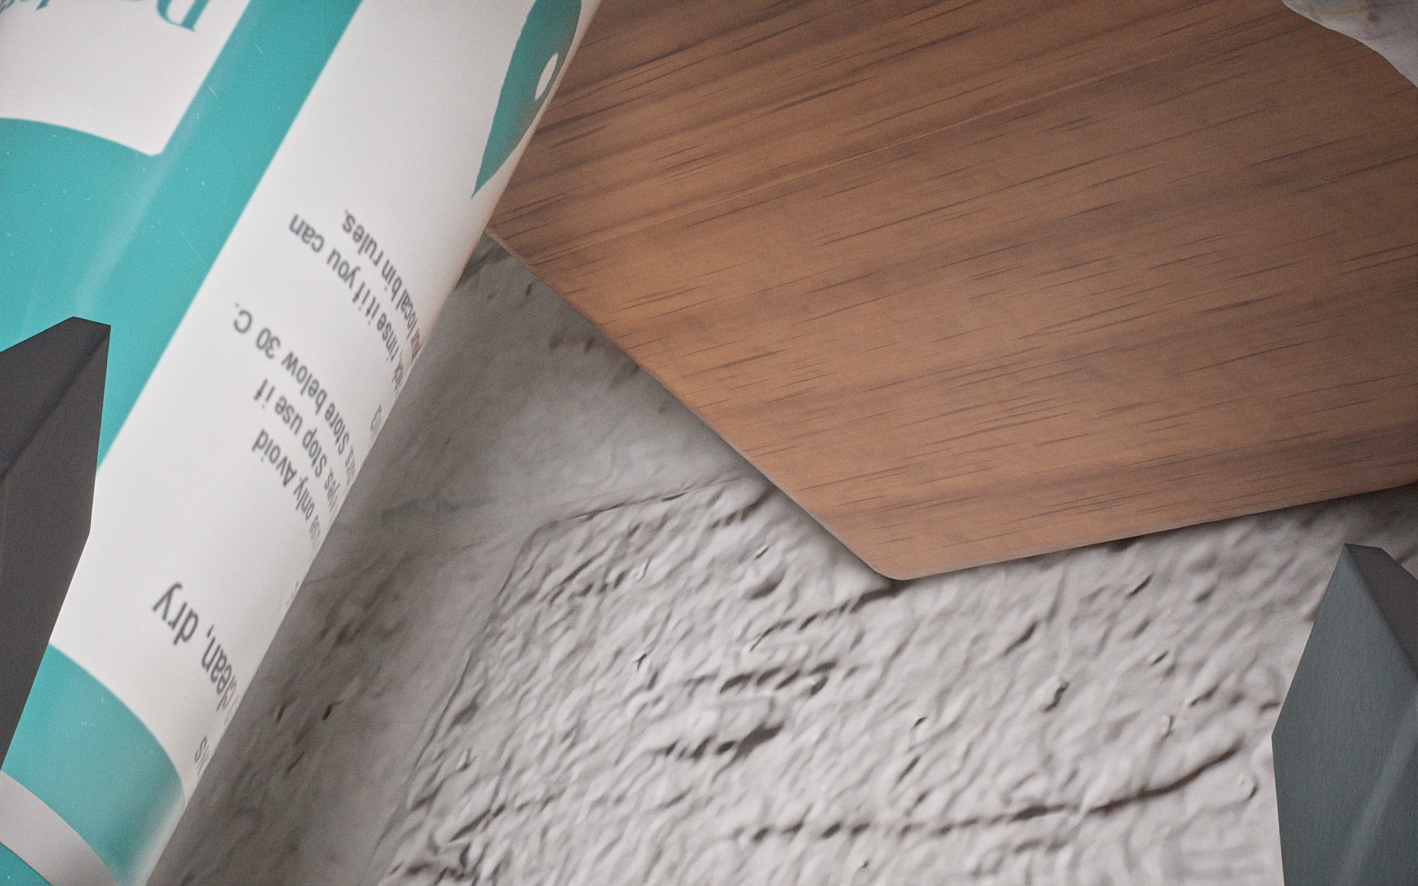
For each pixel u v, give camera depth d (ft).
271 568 0.914
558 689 1.670
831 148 1.186
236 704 0.922
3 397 0.406
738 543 1.633
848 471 1.359
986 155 1.156
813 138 1.185
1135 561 1.398
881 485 1.359
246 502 0.900
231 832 1.824
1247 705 1.291
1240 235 1.139
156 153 0.909
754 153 1.206
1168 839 1.277
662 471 1.747
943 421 1.303
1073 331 1.221
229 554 0.895
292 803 1.795
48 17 0.942
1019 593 1.442
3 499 0.393
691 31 1.162
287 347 0.912
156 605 0.874
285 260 0.915
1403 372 1.167
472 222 0.987
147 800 0.877
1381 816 0.415
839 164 1.192
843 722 1.477
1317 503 1.336
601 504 1.771
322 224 0.925
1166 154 1.119
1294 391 1.200
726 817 1.496
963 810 1.377
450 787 1.687
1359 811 0.423
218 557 0.891
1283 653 1.295
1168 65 1.082
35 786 0.843
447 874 1.637
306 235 0.921
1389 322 1.147
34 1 0.952
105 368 0.433
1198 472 1.265
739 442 1.373
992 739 1.393
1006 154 1.151
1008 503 1.334
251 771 1.852
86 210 0.898
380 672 1.817
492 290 2.017
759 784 1.494
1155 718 1.326
